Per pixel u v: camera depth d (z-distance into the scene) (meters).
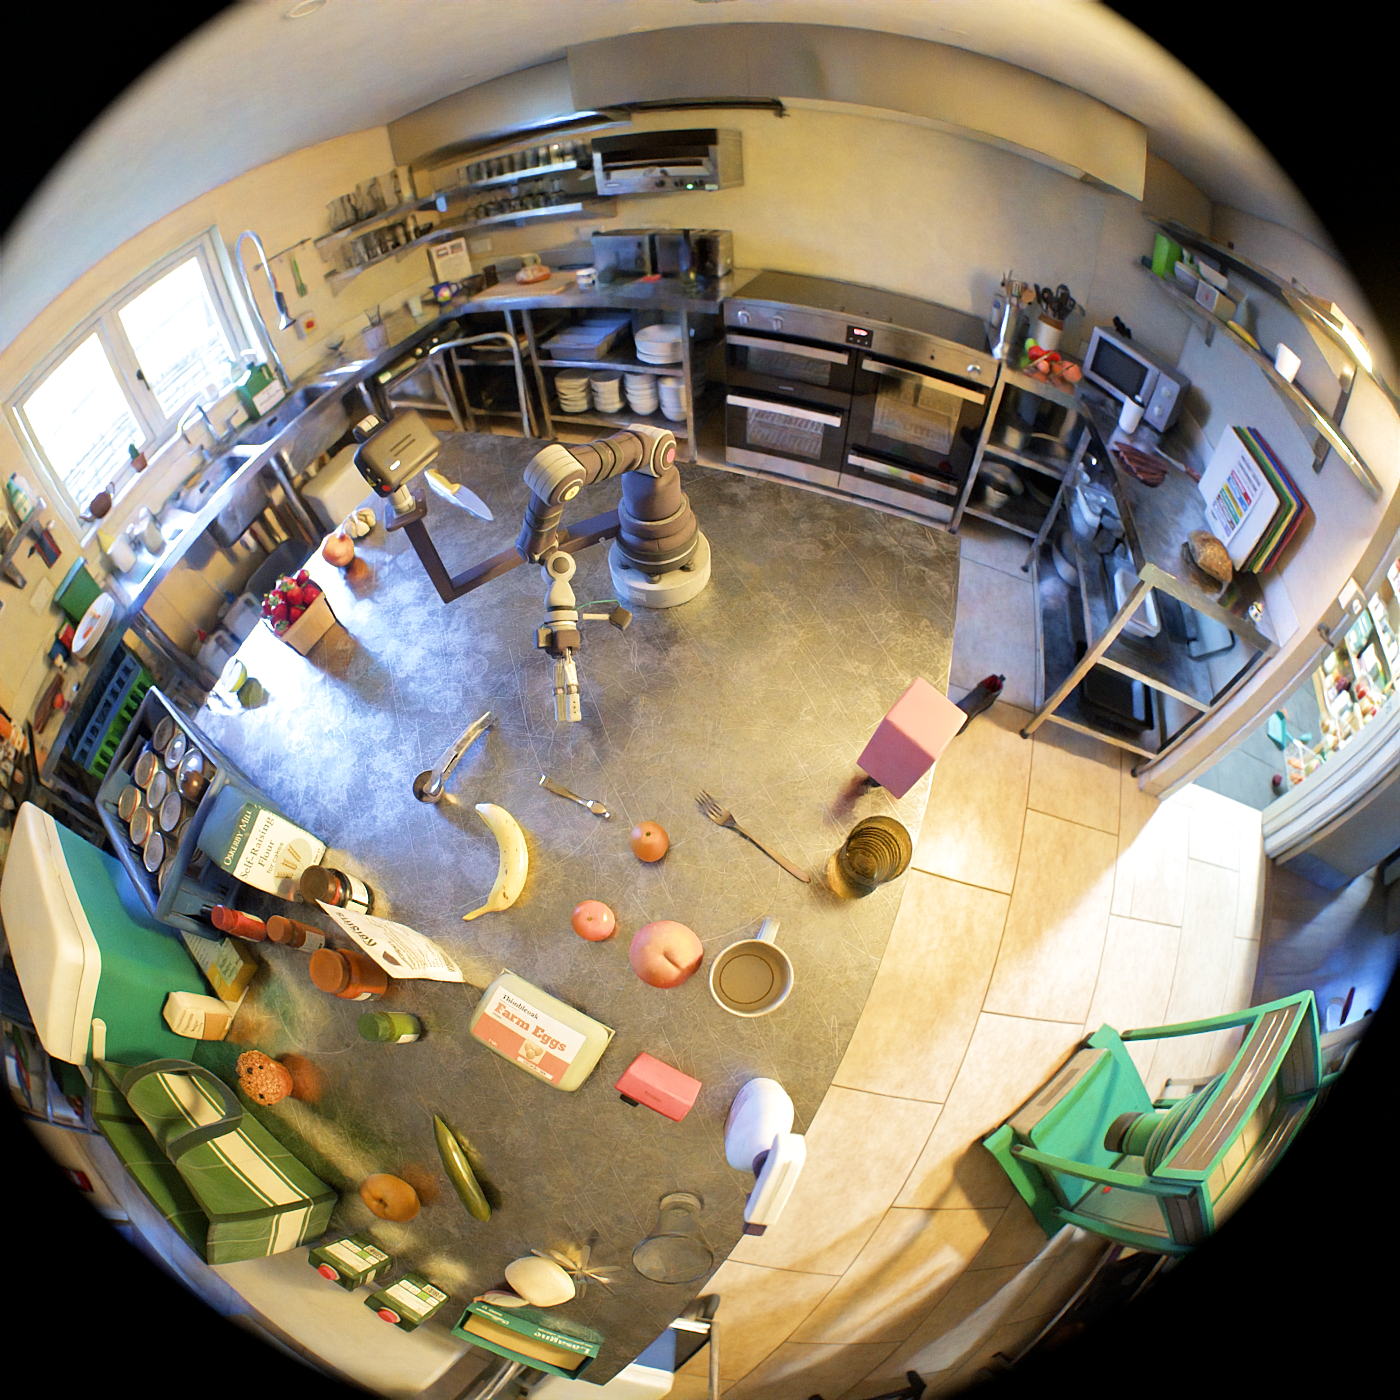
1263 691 0.804
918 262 1.705
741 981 0.561
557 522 0.667
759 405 2.084
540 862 0.669
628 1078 0.450
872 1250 0.695
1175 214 0.680
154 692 0.672
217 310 1.421
